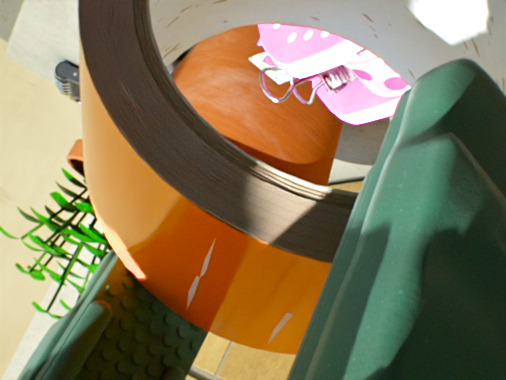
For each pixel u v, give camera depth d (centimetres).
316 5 19.8
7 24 113.7
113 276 16.5
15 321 111.8
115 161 13.4
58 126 115.9
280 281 12.9
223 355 77.8
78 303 16.1
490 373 8.2
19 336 111.8
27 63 87.7
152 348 16.4
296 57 36.6
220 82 45.7
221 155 12.4
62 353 14.8
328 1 19.6
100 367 15.4
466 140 10.6
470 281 8.7
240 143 43.9
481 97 11.3
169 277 15.1
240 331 15.6
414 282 7.9
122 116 12.5
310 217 12.2
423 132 10.3
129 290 16.6
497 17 16.2
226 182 12.3
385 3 18.9
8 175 112.7
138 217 14.1
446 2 17.5
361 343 7.6
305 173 46.0
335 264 9.4
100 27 13.2
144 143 12.3
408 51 19.5
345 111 39.1
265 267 12.6
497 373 8.3
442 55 18.4
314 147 46.7
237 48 46.9
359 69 35.3
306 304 13.6
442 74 11.2
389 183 9.7
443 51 18.4
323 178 48.0
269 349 16.2
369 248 8.9
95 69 12.9
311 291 13.0
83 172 79.3
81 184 72.5
